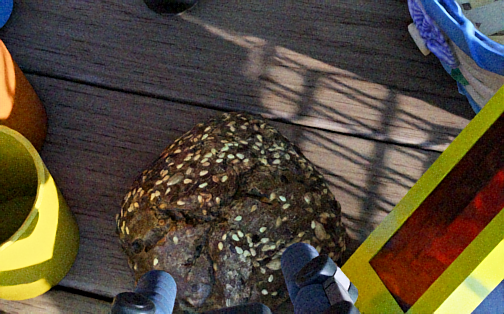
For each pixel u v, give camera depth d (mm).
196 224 370
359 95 438
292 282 265
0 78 379
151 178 389
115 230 402
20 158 380
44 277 384
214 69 454
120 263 404
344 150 424
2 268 347
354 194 412
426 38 374
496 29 450
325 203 386
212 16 471
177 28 469
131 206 387
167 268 374
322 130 438
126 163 430
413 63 445
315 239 375
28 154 365
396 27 457
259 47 458
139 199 386
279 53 455
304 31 461
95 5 481
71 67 462
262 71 451
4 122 394
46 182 349
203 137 393
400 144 429
